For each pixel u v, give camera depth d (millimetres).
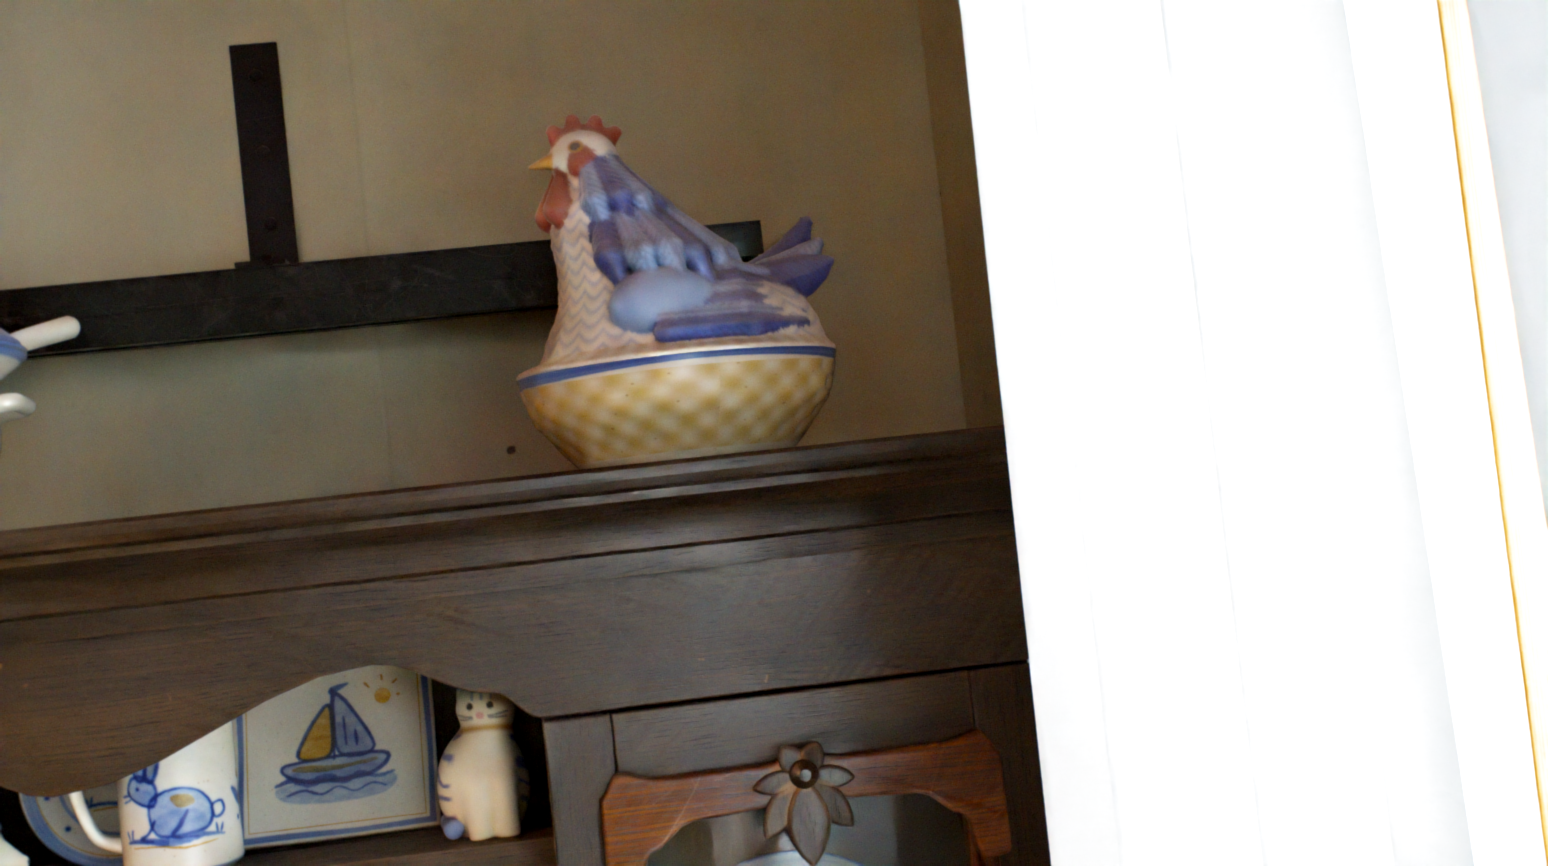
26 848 1388
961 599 1240
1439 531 593
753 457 1179
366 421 1619
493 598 1208
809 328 1293
